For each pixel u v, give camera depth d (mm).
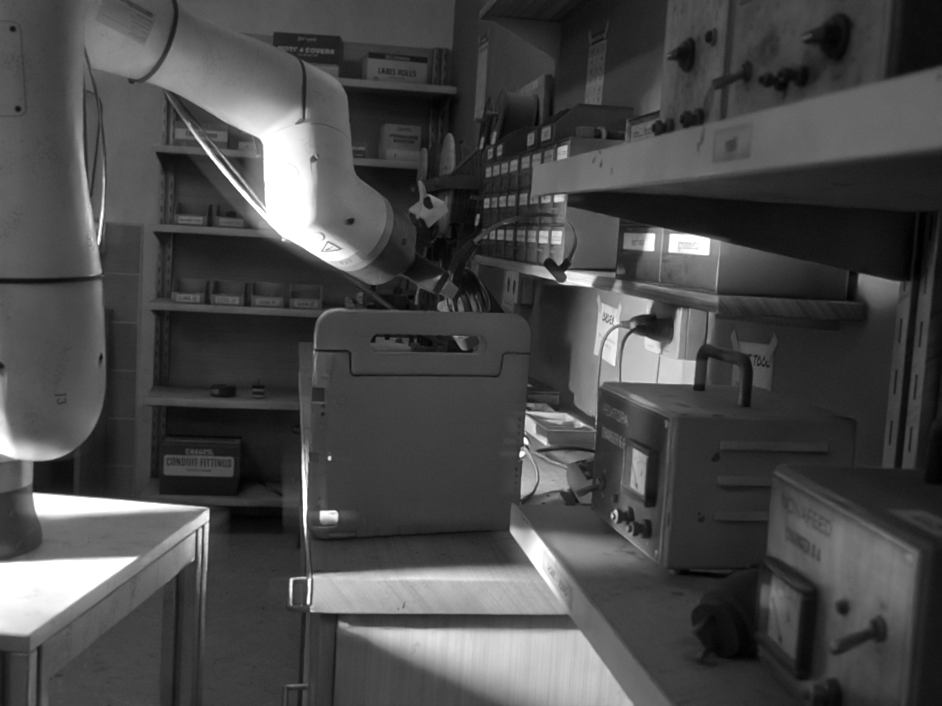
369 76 4604
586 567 905
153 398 4531
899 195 856
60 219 986
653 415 904
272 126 1345
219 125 4549
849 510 585
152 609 3747
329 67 4568
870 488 625
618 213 1073
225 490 4655
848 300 1347
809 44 627
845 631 578
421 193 1439
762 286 1308
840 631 584
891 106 431
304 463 1840
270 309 4559
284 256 4908
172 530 1295
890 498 602
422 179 4148
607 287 1718
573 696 1308
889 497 605
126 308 4847
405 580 1256
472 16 4393
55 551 1189
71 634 1038
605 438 1015
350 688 1270
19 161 969
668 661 710
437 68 4900
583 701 1311
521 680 1297
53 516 1325
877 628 538
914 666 516
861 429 1303
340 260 1377
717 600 716
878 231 1112
